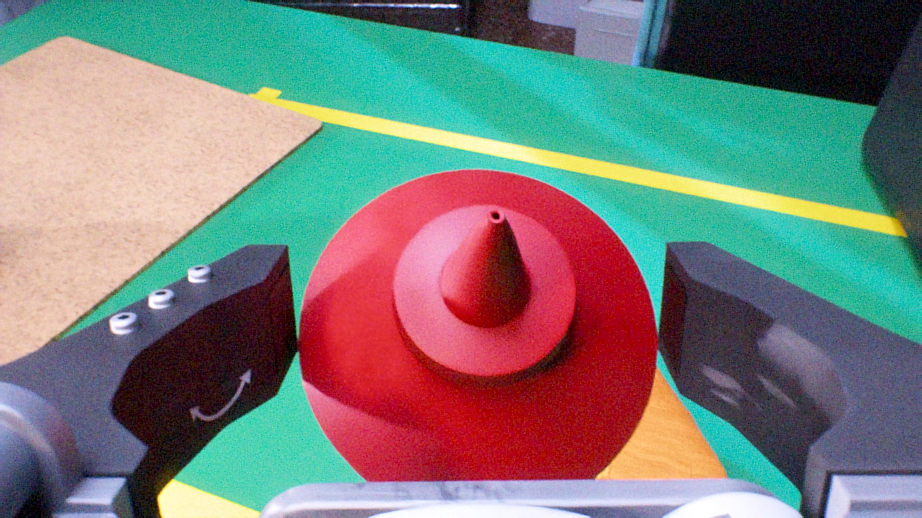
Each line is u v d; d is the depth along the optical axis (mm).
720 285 136
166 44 765
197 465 406
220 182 585
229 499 391
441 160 613
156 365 119
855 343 115
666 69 786
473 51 751
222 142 626
